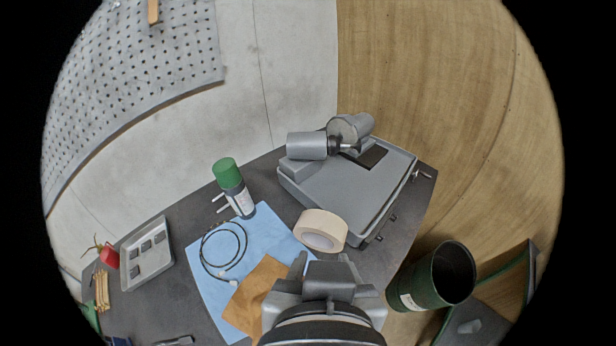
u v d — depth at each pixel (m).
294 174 0.447
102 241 0.218
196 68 0.336
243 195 0.377
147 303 0.169
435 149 0.543
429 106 0.481
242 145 0.620
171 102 0.344
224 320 0.207
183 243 0.358
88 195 0.163
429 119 0.509
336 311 0.053
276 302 0.070
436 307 0.362
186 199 0.506
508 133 0.197
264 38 0.430
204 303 0.231
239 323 0.199
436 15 0.212
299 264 0.153
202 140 0.488
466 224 0.482
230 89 0.467
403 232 0.360
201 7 0.213
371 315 0.057
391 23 0.384
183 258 0.319
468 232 0.474
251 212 0.425
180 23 0.207
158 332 0.113
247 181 0.573
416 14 0.273
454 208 0.537
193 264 0.310
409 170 0.461
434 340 0.287
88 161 0.152
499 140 0.247
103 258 0.151
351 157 0.550
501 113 0.201
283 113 0.681
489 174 0.328
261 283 0.281
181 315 0.186
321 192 0.450
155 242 0.332
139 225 0.383
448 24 0.201
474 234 0.438
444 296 0.452
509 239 0.213
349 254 0.338
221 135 0.533
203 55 0.326
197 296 0.241
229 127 0.541
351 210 0.392
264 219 0.436
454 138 0.441
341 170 0.522
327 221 0.292
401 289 0.636
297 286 0.093
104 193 0.231
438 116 0.466
